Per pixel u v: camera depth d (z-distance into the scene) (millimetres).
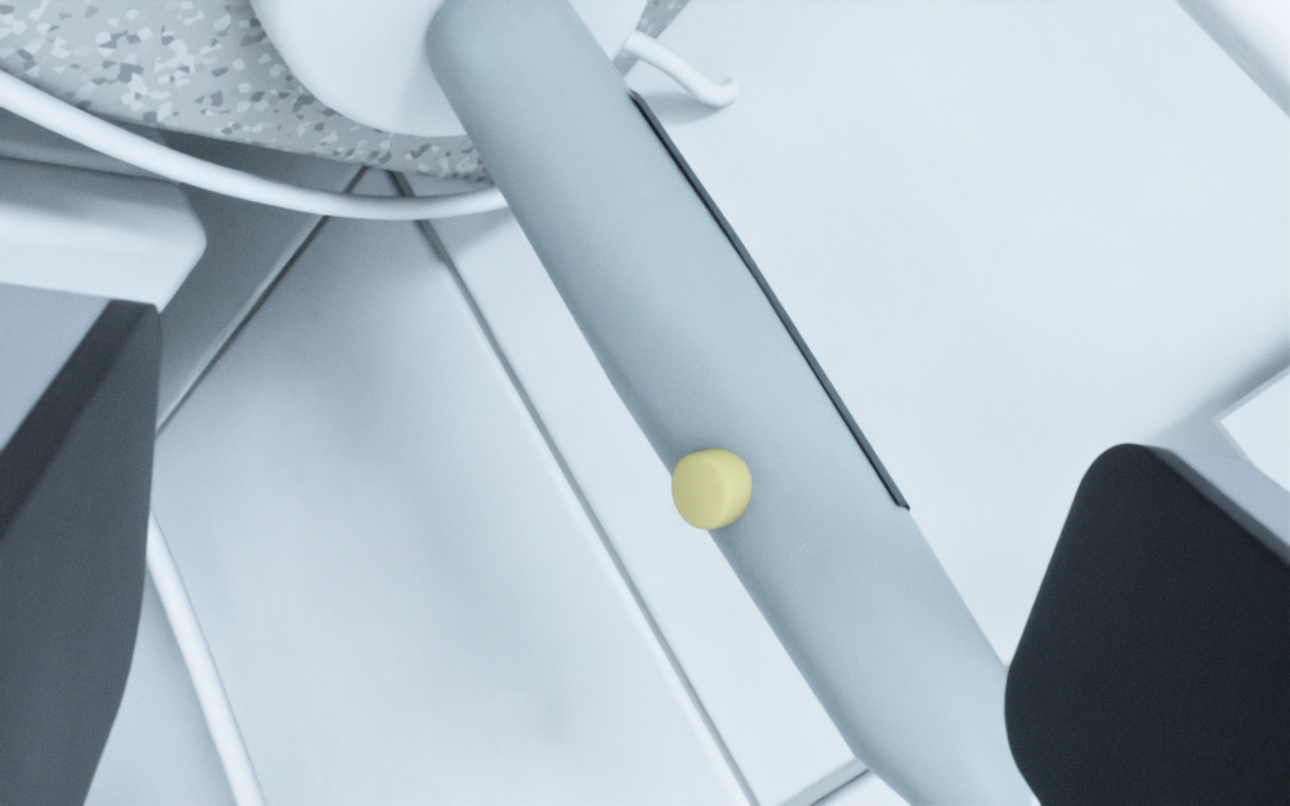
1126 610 67
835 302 256
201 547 386
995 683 161
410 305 330
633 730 288
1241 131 210
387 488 336
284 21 195
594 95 193
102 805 421
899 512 171
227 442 378
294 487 359
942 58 241
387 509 336
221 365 379
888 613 162
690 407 175
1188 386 215
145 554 64
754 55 266
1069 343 227
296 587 359
